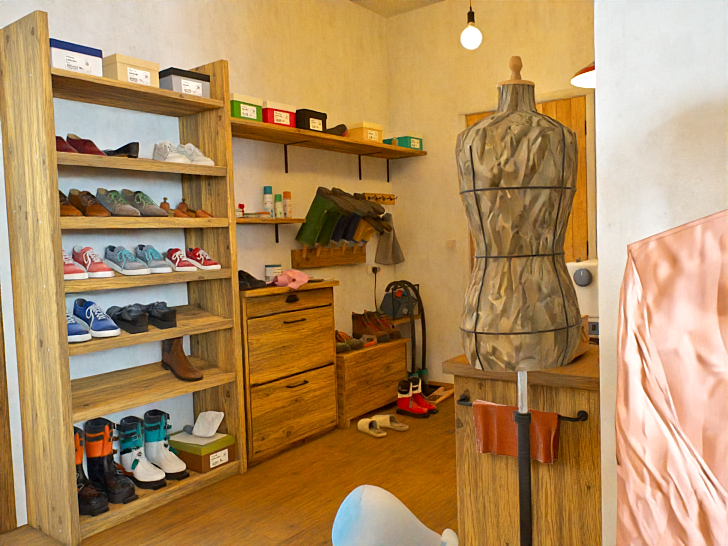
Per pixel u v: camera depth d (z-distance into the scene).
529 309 1.351
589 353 2.066
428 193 4.623
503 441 1.860
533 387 1.859
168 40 3.177
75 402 2.546
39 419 2.491
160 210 2.778
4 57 2.470
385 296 4.526
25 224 2.454
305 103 4.014
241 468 3.100
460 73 4.400
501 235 1.368
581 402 1.774
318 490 2.859
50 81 2.329
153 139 3.109
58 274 2.355
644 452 0.615
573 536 1.815
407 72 4.665
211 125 3.066
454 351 4.577
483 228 1.384
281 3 3.834
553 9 3.974
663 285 0.602
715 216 0.575
